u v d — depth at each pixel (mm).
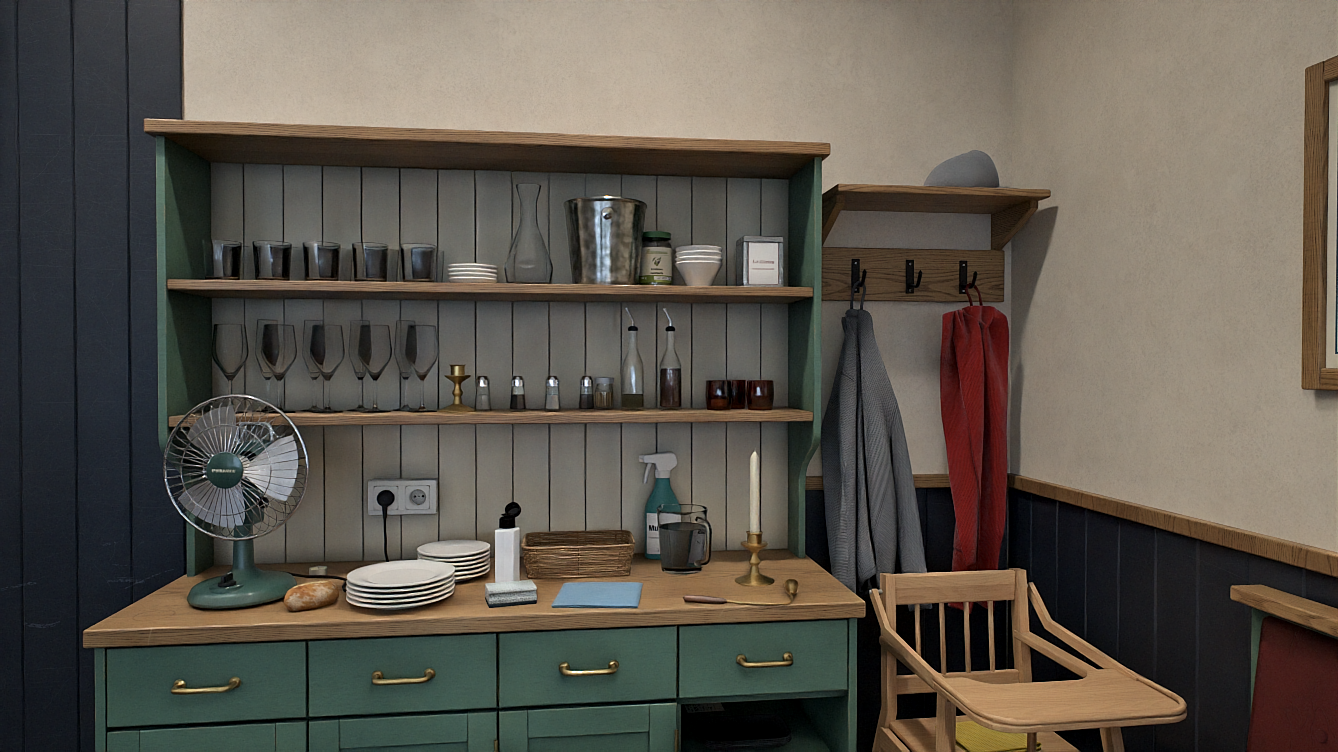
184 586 1834
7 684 1999
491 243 2097
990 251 2288
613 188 2133
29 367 1995
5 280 1986
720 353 2175
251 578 1726
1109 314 1901
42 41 1989
